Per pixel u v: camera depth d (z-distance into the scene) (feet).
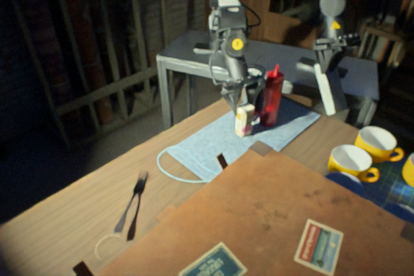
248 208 1.772
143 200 2.457
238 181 1.930
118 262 1.515
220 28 2.667
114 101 7.752
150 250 1.567
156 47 8.654
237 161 2.067
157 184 2.587
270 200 1.817
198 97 8.169
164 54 4.365
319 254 1.552
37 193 5.622
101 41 6.763
